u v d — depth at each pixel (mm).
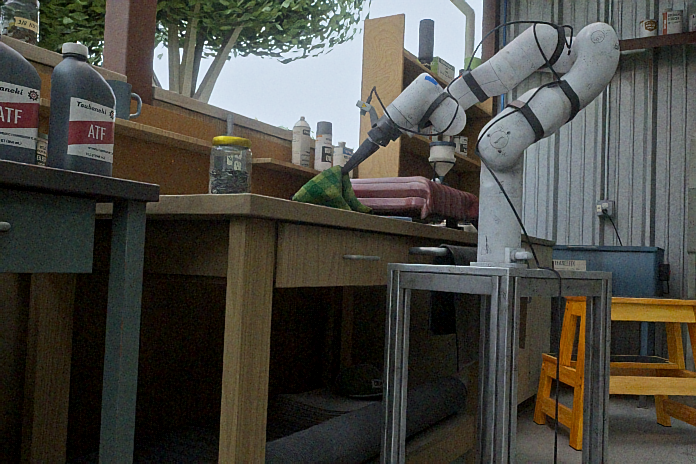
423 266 1394
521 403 3377
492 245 1428
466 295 1756
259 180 2228
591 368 1434
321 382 2660
